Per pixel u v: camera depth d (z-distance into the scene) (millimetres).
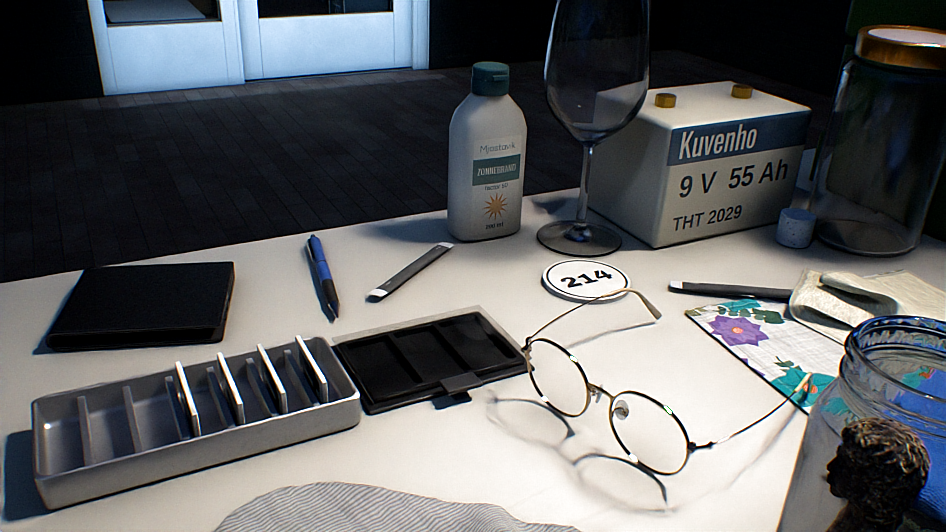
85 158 2929
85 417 442
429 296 614
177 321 541
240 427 433
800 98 4047
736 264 682
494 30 4406
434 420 479
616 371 532
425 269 654
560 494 427
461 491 426
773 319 596
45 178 2741
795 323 592
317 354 522
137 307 556
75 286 582
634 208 711
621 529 406
